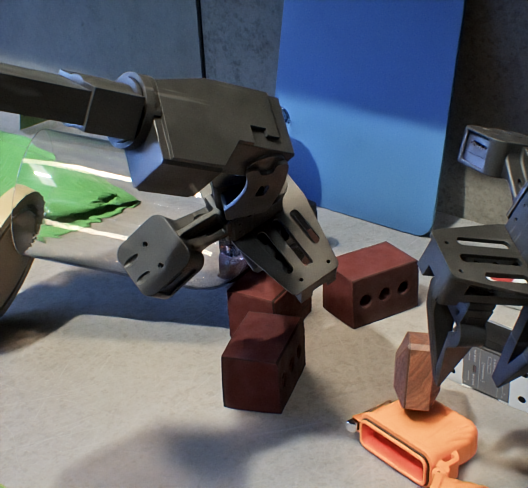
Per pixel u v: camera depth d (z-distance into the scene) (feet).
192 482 2.626
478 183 3.755
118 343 3.214
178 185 2.070
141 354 3.153
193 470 2.667
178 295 3.455
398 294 3.252
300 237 2.537
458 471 2.611
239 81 4.324
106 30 4.737
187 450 2.739
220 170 2.063
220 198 2.394
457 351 2.229
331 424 2.805
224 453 2.720
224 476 2.640
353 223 3.856
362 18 3.714
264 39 4.145
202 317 3.324
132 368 3.089
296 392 2.942
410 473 2.581
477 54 3.552
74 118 1.917
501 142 2.241
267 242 2.592
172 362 3.107
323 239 2.533
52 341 3.244
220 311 3.351
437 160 3.625
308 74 3.908
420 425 2.617
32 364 3.136
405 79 3.647
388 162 3.754
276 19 4.065
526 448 2.676
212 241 2.453
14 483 2.657
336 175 3.910
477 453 2.669
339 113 3.850
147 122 2.002
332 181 3.927
